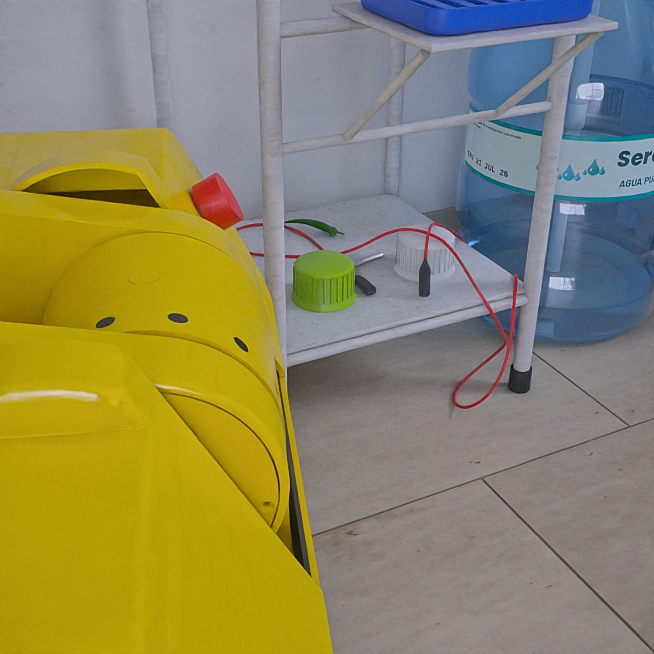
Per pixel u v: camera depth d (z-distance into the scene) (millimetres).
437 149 1272
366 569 820
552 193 939
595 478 929
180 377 408
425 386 1069
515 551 840
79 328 450
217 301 481
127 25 1010
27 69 984
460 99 1251
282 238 820
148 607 292
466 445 974
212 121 1105
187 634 307
